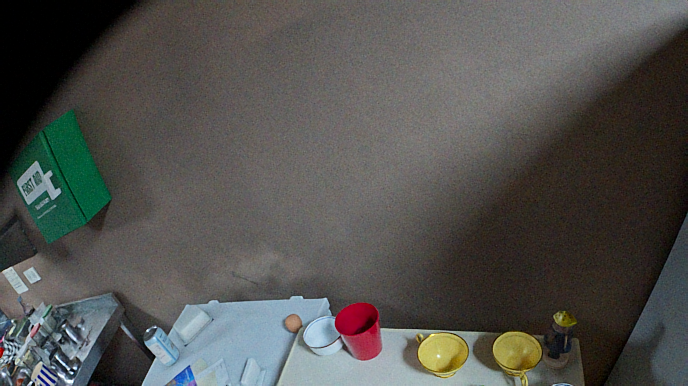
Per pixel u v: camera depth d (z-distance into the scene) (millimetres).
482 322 1088
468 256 879
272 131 569
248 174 652
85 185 487
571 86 498
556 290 958
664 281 795
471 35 426
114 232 714
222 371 794
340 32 404
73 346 851
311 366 705
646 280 891
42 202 410
